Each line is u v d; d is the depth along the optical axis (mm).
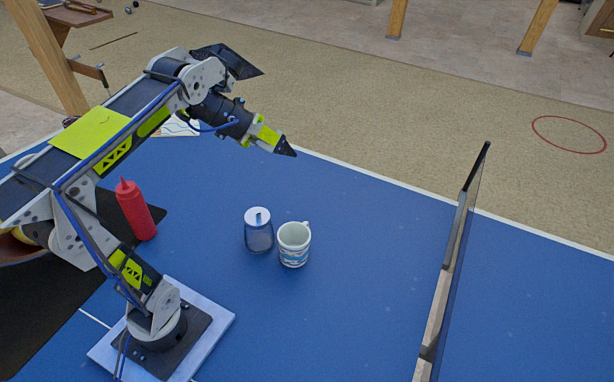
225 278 826
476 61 3722
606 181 2352
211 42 3723
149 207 973
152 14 4261
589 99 3209
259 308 776
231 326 743
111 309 756
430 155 2459
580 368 720
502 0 5550
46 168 380
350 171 1134
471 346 738
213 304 761
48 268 819
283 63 3428
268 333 736
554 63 3788
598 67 3755
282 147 599
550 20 4893
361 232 951
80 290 782
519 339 755
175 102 468
